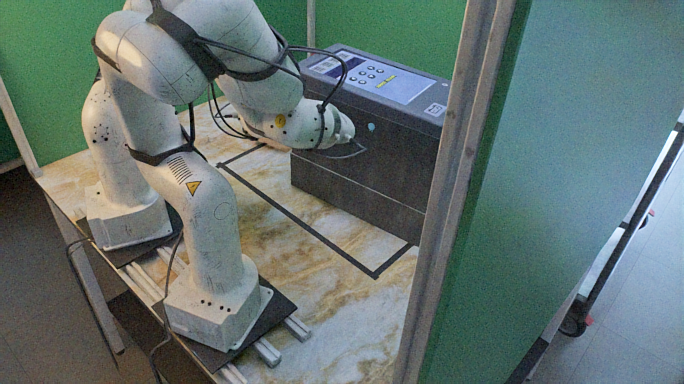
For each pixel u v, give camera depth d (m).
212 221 0.656
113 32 0.548
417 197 0.934
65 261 1.907
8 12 0.966
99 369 1.554
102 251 0.919
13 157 2.032
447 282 0.270
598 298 1.866
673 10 0.388
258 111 0.737
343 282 0.917
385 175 0.954
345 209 1.073
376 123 0.902
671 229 2.198
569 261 0.652
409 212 0.963
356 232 1.026
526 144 0.248
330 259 0.962
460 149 0.229
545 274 0.530
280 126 0.713
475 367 0.465
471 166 0.223
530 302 0.545
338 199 1.070
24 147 1.095
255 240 0.996
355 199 1.037
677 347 1.701
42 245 1.969
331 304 0.876
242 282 0.772
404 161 0.908
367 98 0.883
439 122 0.826
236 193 1.111
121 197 0.895
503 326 0.476
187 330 0.760
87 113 0.796
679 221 2.245
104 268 1.888
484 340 0.430
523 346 0.719
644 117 0.554
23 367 1.545
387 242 1.006
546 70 0.218
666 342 1.716
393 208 0.984
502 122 0.206
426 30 1.309
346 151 0.985
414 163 0.896
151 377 1.541
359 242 1.003
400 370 0.347
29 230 2.034
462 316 0.320
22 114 1.074
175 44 0.508
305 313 0.858
